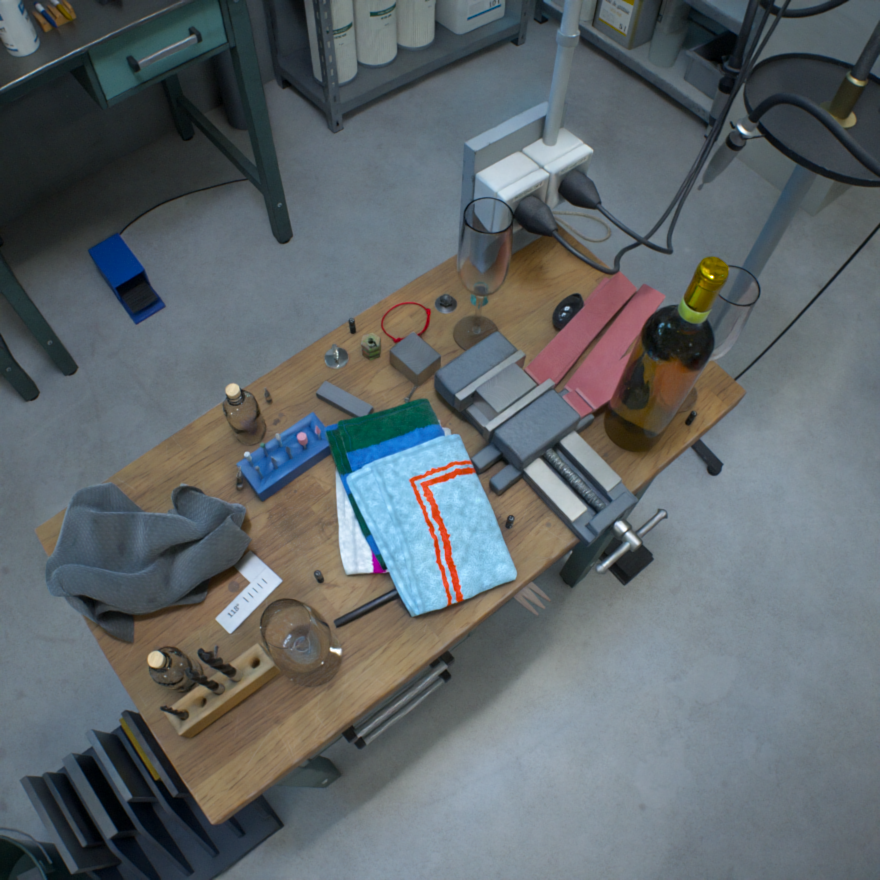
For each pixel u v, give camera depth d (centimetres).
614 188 223.1
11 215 214.5
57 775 128.3
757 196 224.0
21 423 183.3
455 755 150.0
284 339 195.6
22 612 161.0
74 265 207.2
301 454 82.9
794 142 95.7
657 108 241.9
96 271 206.1
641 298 95.9
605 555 168.4
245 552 80.2
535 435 81.3
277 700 73.2
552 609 164.4
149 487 83.4
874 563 169.6
